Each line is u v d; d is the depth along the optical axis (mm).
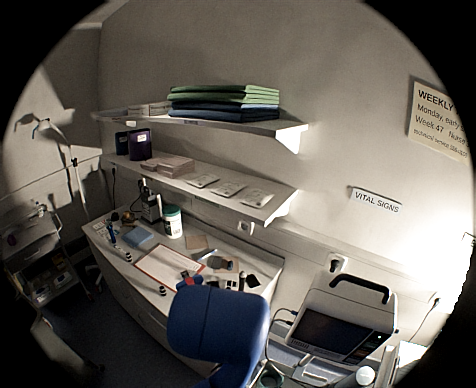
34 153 1207
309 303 430
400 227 653
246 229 1031
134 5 903
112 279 1236
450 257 520
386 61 458
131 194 1741
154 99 1142
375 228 723
